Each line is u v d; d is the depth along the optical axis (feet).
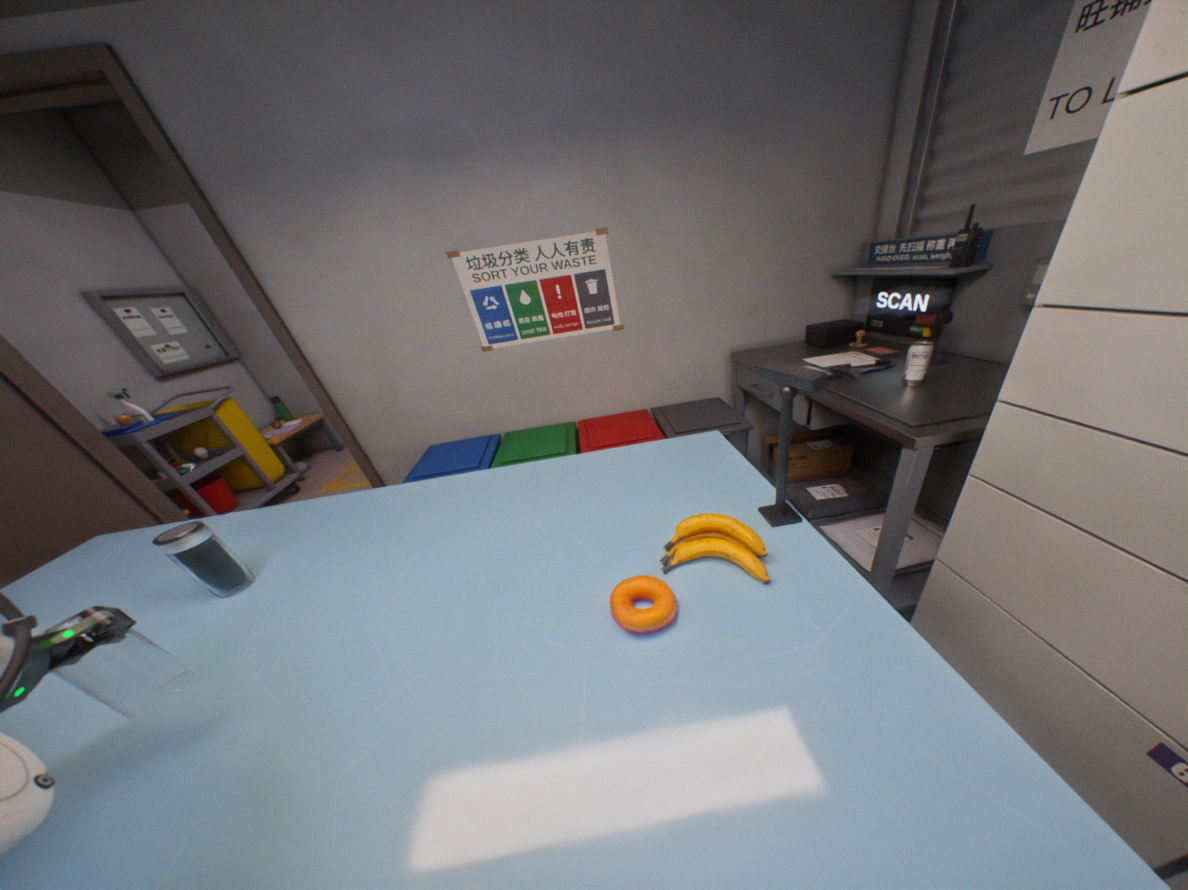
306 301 4.841
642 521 2.593
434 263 4.784
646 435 4.936
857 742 1.305
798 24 4.034
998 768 1.193
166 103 3.816
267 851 1.264
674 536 2.231
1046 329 2.090
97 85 3.759
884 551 3.369
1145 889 0.949
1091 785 2.380
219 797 1.430
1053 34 3.143
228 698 1.808
